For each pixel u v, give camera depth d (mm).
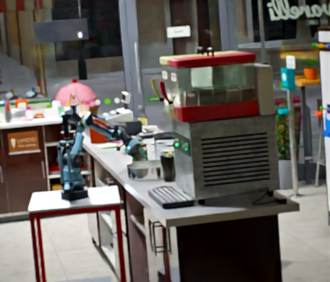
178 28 9426
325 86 7621
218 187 4581
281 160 9411
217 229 4405
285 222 8106
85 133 7525
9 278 7005
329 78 7520
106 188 5645
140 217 5778
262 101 4577
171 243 4499
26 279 6944
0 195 8828
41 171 8881
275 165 4628
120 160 6150
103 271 7003
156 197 4834
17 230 8572
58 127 8866
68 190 5225
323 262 6804
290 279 6453
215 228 4402
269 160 4619
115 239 6347
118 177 5614
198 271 4409
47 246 7892
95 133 7007
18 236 8333
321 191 9277
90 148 6801
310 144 10239
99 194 5475
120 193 5914
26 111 9151
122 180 5475
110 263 7211
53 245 7911
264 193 4756
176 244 4387
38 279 5234
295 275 6537
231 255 4433
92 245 7811
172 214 4434
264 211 4442
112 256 6942
